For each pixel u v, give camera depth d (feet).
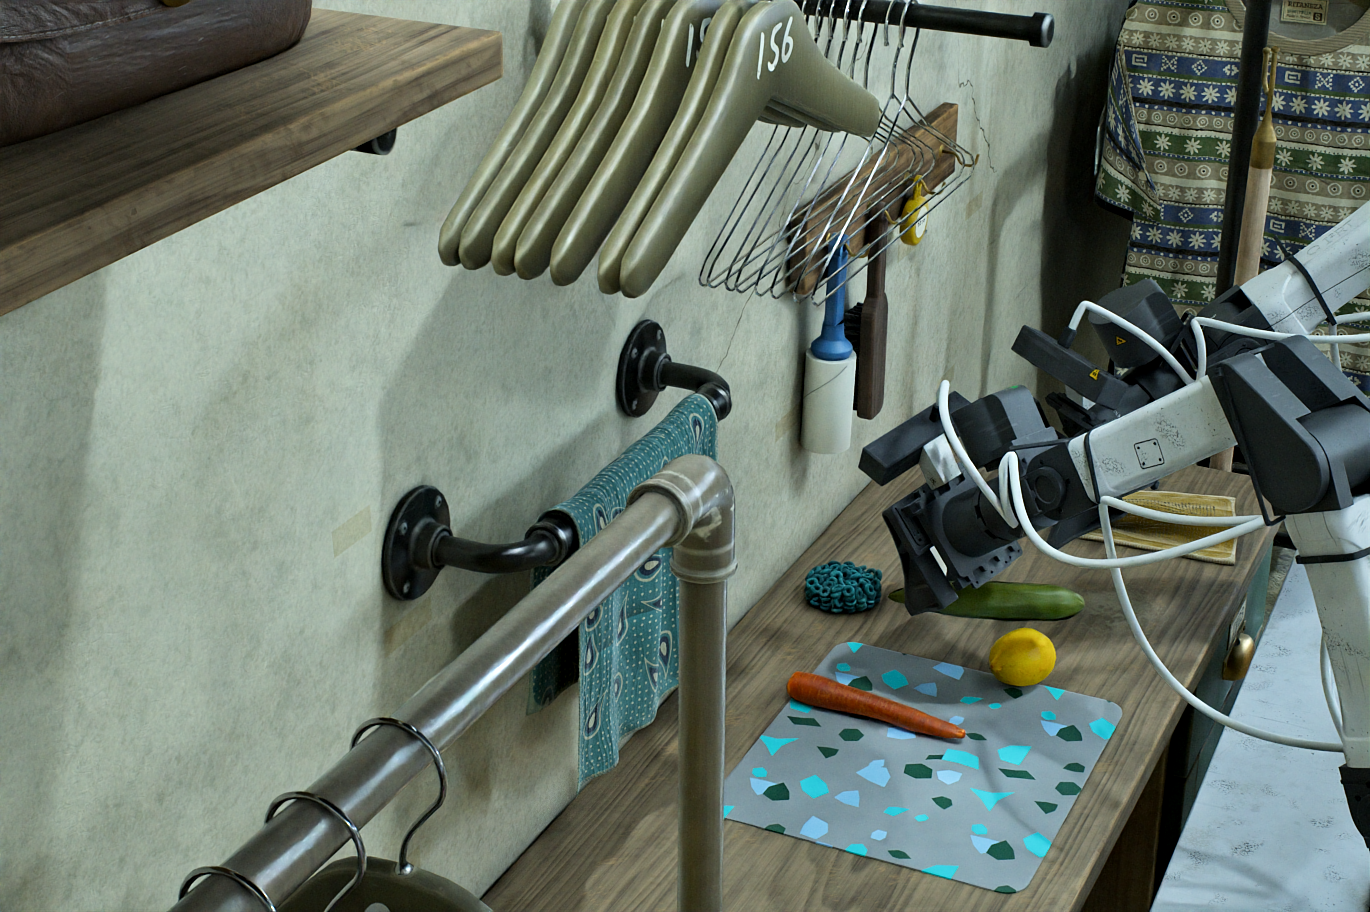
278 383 4.588
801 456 7.519
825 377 7.277
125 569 4.231
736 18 4.983
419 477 5.189
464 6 4.993
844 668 6.957
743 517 7.130
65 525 4.046
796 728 6.633
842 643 7.100
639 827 6.166
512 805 5.959
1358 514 5.280
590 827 6.165
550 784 6.156
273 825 2.870
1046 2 9.224
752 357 6.953
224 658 4.589
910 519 6.441
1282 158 9.118
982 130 8.730
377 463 5.005
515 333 5.493
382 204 4.829
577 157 4.837
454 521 5.382
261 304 4.483
